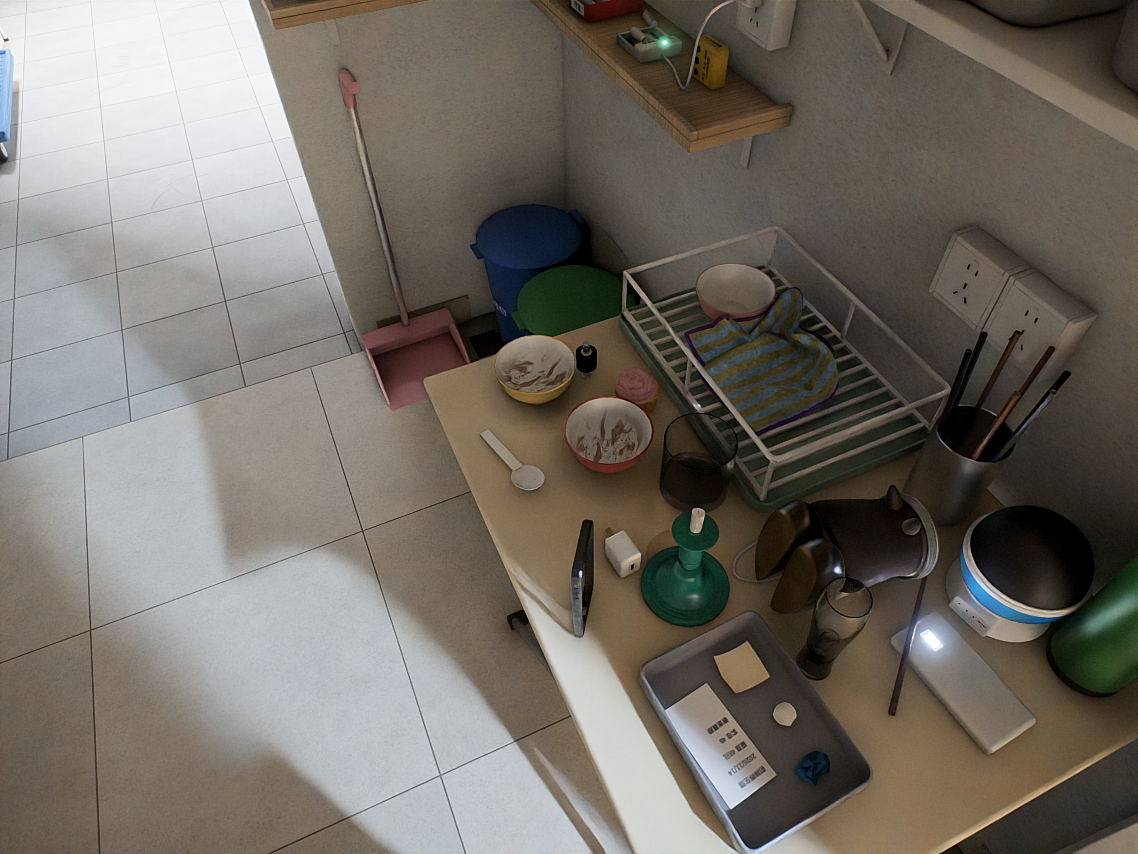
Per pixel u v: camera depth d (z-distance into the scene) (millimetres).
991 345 917
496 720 1512
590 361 1075
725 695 807
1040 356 819
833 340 1145
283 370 2153
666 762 768
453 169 1913
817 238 1156
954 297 902
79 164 2881
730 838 714
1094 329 787
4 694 1567
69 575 1743
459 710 1527
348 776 1450
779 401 1028
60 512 1856
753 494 970
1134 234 718
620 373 1118
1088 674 776
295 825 1397
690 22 1279
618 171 1742
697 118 1112
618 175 1749
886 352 1097
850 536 791
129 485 1904
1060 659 802
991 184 844
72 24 3707
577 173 1980
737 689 800
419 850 1367
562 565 915
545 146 1975
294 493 1878
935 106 878
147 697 1557
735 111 1123
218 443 1986
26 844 1386
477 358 2168
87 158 2907
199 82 3289
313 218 2624
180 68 3379
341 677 1575
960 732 780
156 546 1788
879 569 802
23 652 1625
